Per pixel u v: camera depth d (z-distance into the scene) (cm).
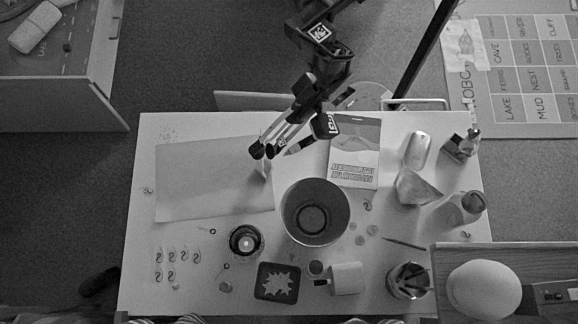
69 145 187.8
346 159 107.5
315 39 71.3
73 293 166.5
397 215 104.3
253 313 96.5
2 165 184.5
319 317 163.5
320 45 70.2
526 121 191.5
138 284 98.6
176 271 99.7
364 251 101.3
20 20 156.3
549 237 174.1
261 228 103.1
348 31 208.4
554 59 202.6
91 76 148.5
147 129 112.1
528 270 68.2
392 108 176.1
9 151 186.8
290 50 204.7
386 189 106.5
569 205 178.7
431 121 112.9
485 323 65.5
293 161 109.0
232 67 201.4
